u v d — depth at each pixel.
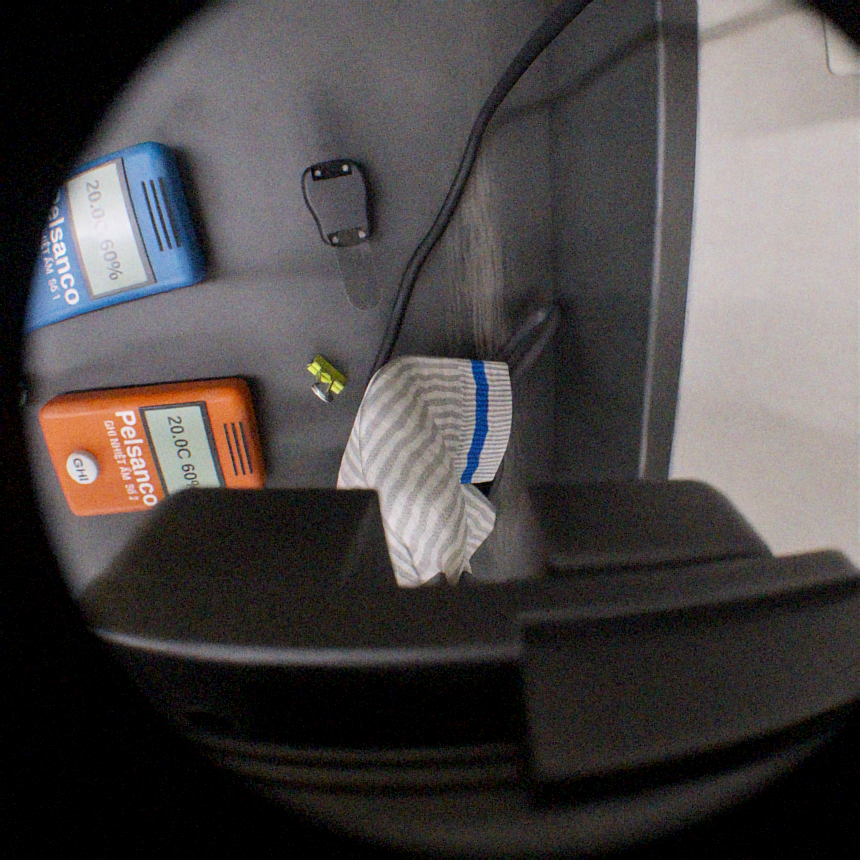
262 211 0.180
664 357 0.170
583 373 0.223
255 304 0.192
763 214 0.128
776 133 0.117
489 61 0.190
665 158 0.141
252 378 0.203
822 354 0.118
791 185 0.117
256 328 0.196
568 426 0.253
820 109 0.102
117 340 0.175
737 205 0.137
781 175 0.119
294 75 0.166
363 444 0.132
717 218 0.146
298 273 0.194
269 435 0.215
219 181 0.170
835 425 0.118
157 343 0.182
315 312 0.203
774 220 0.125
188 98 0.154
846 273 0.107
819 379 0.120
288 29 0.158
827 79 0.097
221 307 0.187
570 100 0.185
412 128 0.190
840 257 0.107
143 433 0.173
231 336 0.193
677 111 0.137
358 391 0.223
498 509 0.282
